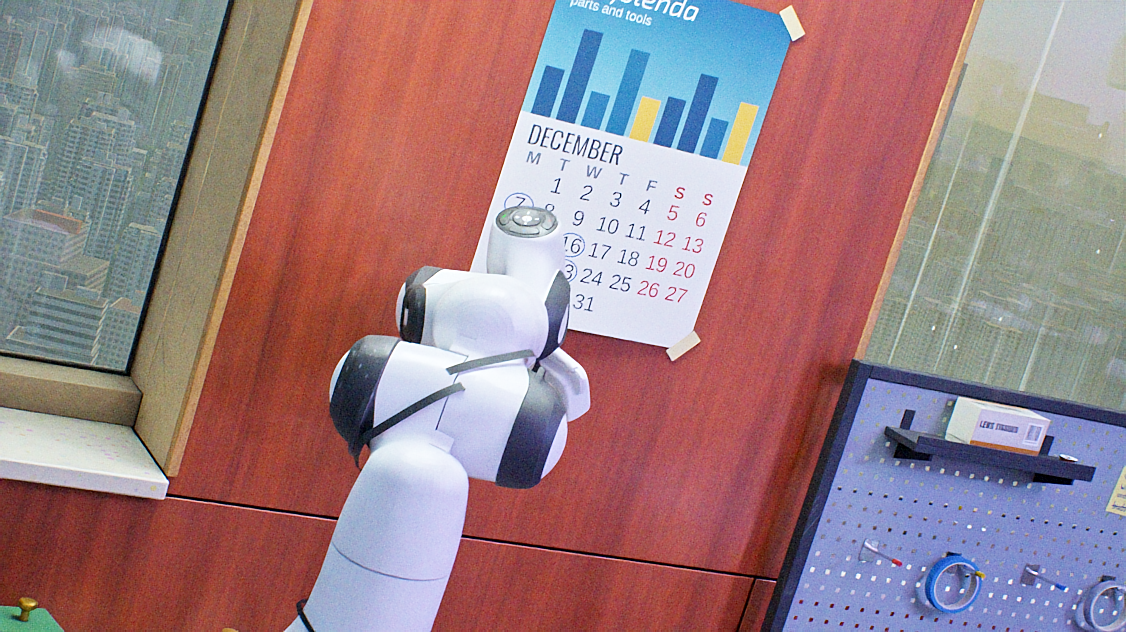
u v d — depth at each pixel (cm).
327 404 266.4
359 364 193.0
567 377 245.7
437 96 260.9
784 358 290.1
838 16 279.0
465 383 192.7
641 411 283.8
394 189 262.0
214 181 268.3
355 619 187.8
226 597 268.2
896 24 282.6
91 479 254.9
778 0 275.0
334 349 264.7
